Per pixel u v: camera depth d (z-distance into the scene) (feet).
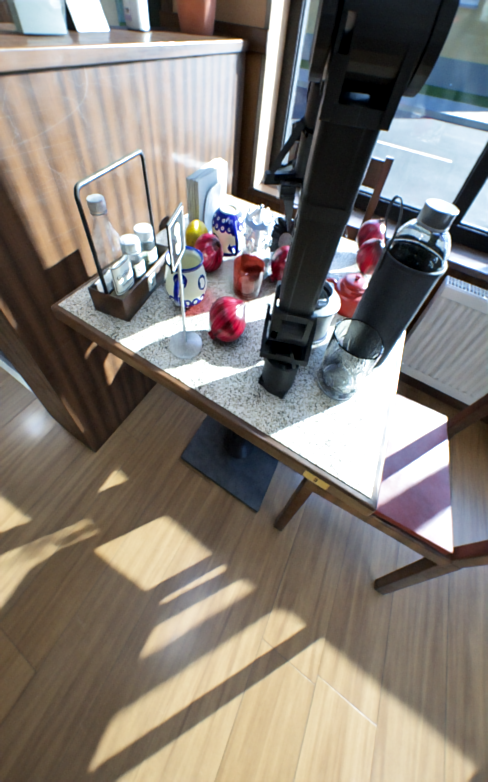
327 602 3.057
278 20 3.360
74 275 2.500
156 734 2.413
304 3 3.407
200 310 1.887
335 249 0.953
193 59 2.764
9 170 1.805
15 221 1.942
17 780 2.215
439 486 2.300
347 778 2.364
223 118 3.516
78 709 2.456
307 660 2.771
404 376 4.945
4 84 1.633
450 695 2.714
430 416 2.706
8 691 2.482
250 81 3.685
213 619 2.890
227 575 3.121
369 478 1.301
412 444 2.508
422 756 2.472
